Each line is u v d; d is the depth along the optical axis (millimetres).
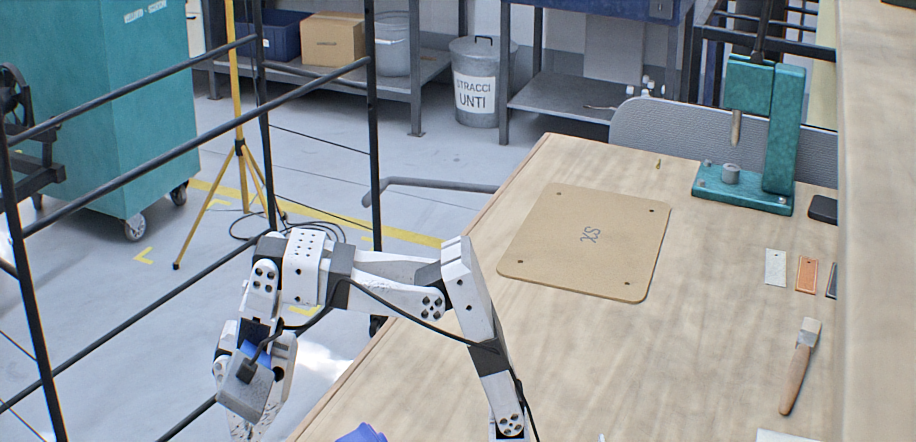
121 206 3138
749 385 975
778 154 1350
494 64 4172
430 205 3573
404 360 1023
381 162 3948
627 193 1416
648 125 1583
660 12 3537
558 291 1156
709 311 1112
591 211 1350
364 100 4660
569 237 1277
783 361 1013
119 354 2647
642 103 1571
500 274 1191
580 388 977
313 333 2778
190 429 2353
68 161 3201
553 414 938
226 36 4762
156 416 2394
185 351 2675
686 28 4034
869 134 306
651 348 1043
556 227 1304
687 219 1337
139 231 3298
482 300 660
